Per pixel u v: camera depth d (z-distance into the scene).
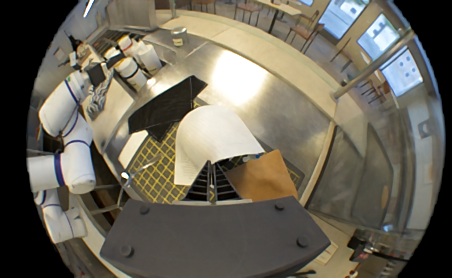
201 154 0.177
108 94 0.312
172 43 0.419
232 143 0.194
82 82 0.112
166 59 0.390
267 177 0.306
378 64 0.156
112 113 0.299
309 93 0.403
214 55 0.414
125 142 0.301
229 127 0.236
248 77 0.401
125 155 0.292
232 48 0.418
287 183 0.314
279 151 0.344
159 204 0.052
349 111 0.424
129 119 0.306
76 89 0.100
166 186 0.289
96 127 0.277
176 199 0.285
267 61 0.416
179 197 0.287
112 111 0.301
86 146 0.174
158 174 0.293
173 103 0.342
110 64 0.180
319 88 0.421
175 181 0.293
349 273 0.214
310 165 0.351
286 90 0.408
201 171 0.126
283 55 0.441
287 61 0.433
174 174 0.300
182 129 0.263
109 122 0.291
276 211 0.056
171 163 0.305
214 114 0.254
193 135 0.213
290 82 0.406
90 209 0.588
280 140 0.358
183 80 0.352
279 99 0.393
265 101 0.384
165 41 0.421
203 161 0.174
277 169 0.327
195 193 0.090
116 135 0.301
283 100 0.394
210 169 0.134
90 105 0.241
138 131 0.314
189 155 0.221
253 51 0.423
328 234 0.299
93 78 0.140
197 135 0.205
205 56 0.408
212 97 0.366
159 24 0.448
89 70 0.116
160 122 0.324
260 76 0.409
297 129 0.375
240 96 0.378
